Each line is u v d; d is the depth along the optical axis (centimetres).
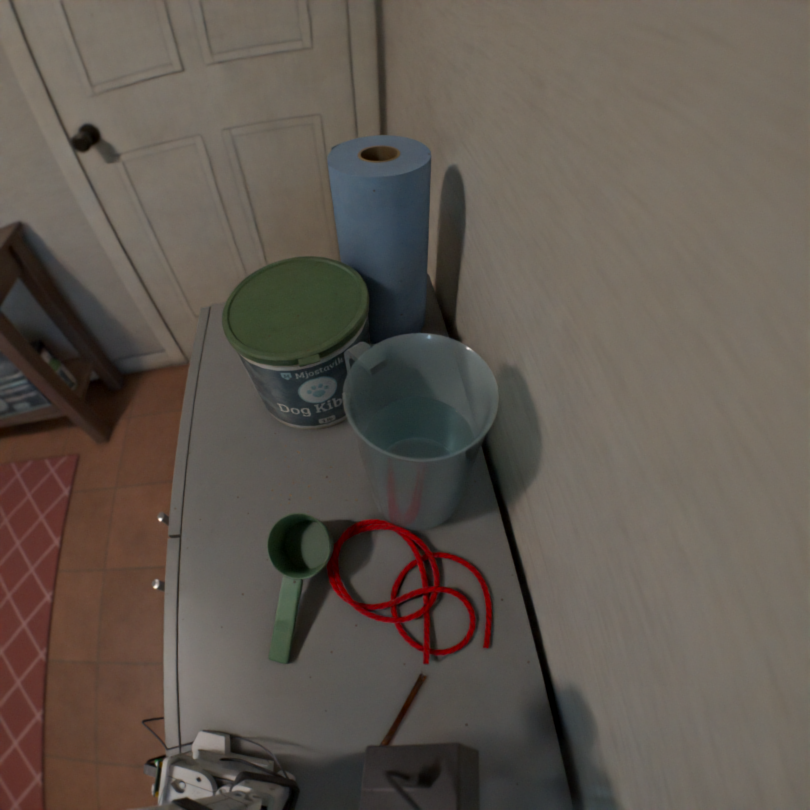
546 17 21.4
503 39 28.1
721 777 14.1
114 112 84.4
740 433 14.5
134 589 114.6
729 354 14.6
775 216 11.1
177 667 37.5
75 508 128.9
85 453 141.8
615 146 19.1
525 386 38.8
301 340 43.0
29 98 72.7
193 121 92.7
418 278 54.5
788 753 10.7
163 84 82.7
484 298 47.3
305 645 39.4
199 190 109.4
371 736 34.4
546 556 38.1
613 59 17.0
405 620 40.0
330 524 47.0
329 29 81.4
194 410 55.8
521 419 41.0
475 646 39.5
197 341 63.4
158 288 134.0
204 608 41.1
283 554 43.6
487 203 40.6
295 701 36.2
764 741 12.0
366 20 80.5
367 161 42.4
